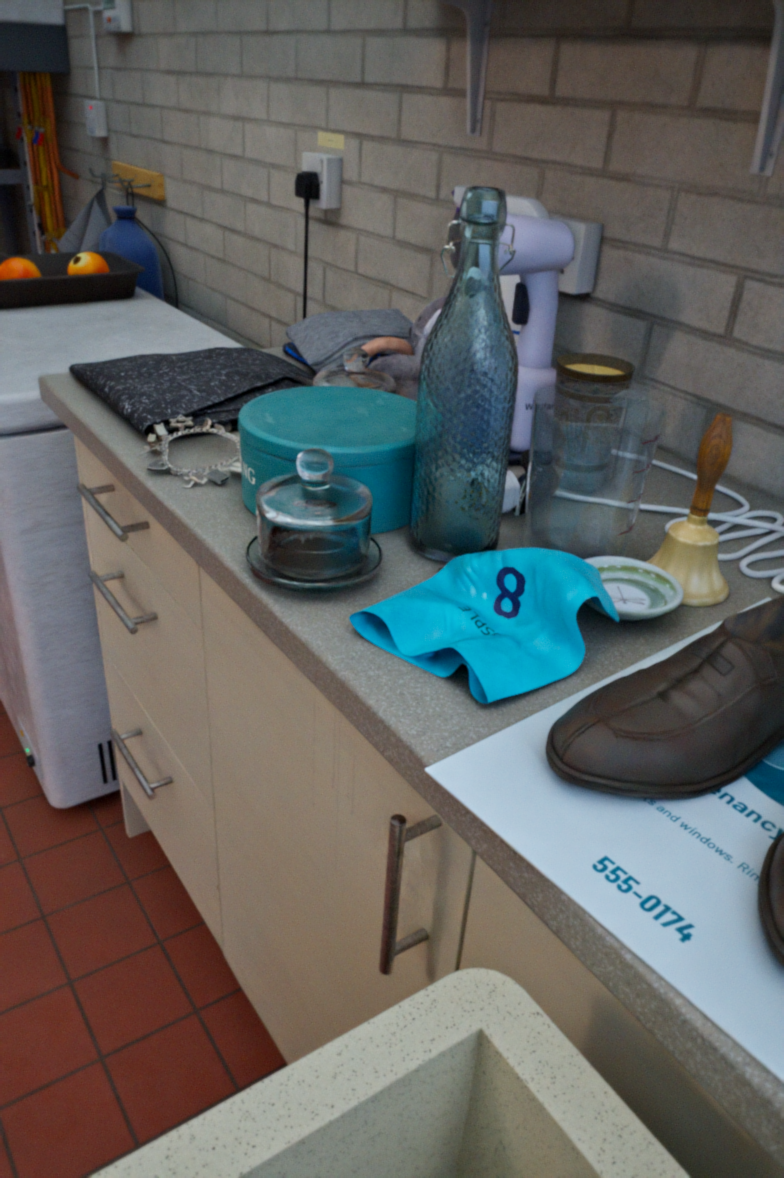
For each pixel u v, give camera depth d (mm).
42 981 1418
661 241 1037
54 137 2642
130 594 1248
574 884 492
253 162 1798
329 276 1663
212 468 951
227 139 1867
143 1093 1271
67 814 1738
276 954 1091
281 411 888
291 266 1773
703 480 748
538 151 1161
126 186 2194
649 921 472
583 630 727
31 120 2787
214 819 1175
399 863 654
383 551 828
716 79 929
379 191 1470
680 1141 519
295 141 1647
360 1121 452
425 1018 484
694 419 1061
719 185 958
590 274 1126
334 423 865
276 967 1105
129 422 1067
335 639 696
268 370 1192
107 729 1665
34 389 1330
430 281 1416
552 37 1095
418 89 1326
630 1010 464
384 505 845
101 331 1634
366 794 762
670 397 1082
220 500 906
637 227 1061
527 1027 482
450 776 563
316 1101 441
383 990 837
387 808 735
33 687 1548
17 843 1666
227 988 1428
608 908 479
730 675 570
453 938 694
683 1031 432
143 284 2192
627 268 1088
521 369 1006
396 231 1458
